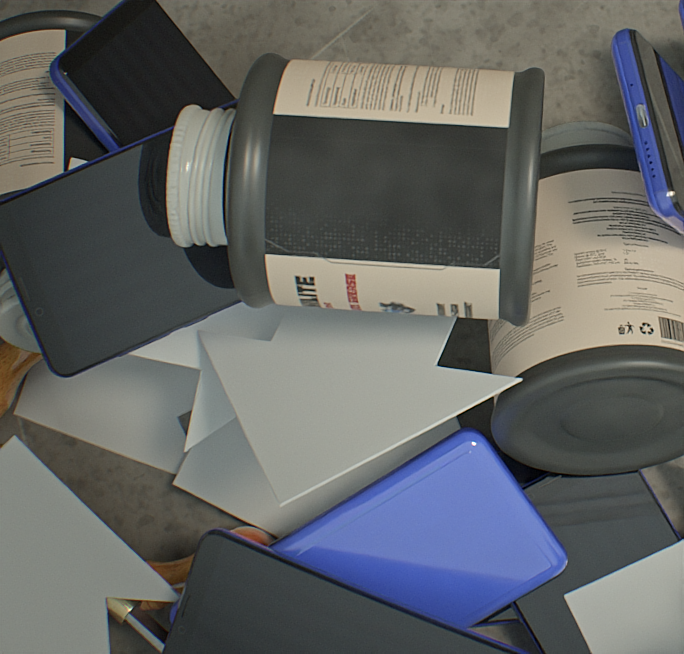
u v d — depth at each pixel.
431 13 0.712
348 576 0.592
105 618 0.595
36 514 0.582
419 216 0.506
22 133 0.585
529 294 0.520
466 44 0.707
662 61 0.591
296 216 0.505
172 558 0.635
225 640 0.576
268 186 0.503
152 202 0.572
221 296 0.583
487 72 0.537
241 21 0.708
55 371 0.561
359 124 0.509
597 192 0.595
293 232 0.507
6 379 0.632
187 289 0.578
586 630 0.609
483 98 0.519
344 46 0.706
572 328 0.564
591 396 0.573
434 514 0.591
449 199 0.505
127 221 0.568
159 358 0.592
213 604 0.578
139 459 0.646
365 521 0.588
